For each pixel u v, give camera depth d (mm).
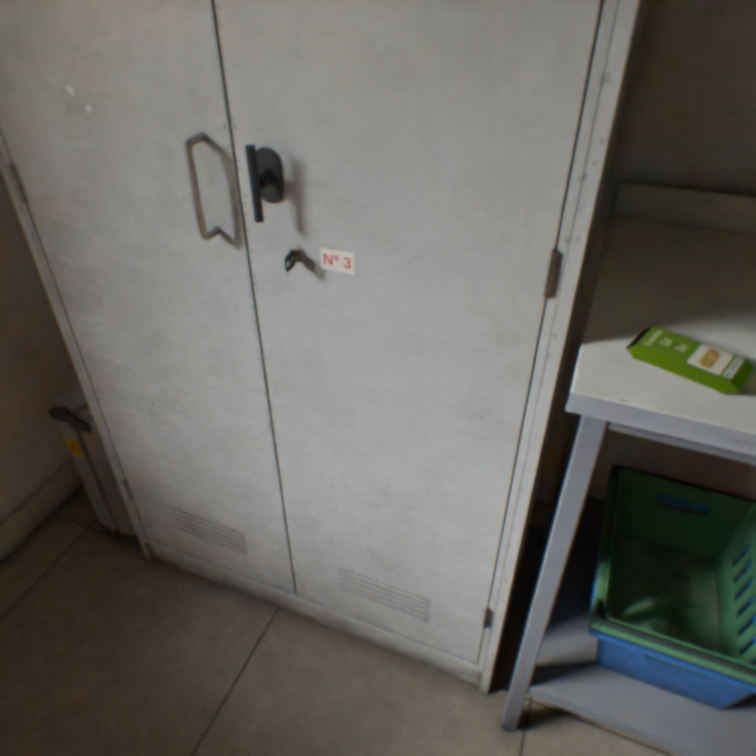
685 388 693
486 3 582
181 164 828
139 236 935
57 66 817
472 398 859
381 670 1338
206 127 780
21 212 1010
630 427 725
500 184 674
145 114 805
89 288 1052
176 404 1143
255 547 1326
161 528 1447
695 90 970
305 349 932
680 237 1014
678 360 701
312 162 749
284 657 1365
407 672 1334
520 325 763
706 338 773
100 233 965
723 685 1018
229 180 812
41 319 1545
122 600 1484
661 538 1333
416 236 750
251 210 826
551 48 582
